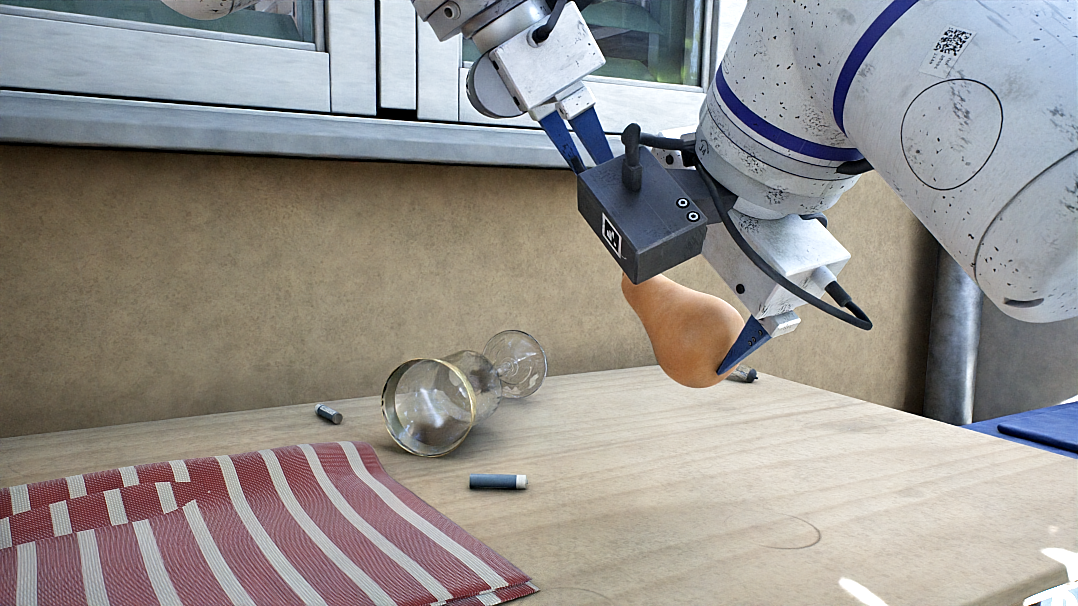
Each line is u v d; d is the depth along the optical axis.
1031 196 0.297
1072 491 0.649
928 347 1.412
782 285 0.448
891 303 1.347
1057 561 0.522
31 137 0.681
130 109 0.751
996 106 0.310
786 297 0.491
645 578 0.480
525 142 0.927
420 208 0.911
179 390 0.809
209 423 0.770
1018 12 0.320
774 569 0.497
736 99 0.438
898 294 1.353
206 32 0.803
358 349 0.896
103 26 0.760
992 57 0.316
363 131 0.837
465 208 0.939
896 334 1.364
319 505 0.562
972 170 0.315
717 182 0.486
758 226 0.489
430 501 0.589
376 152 0.827
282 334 0.852
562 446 0.723
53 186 0.735
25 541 0.499
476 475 0.614
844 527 0.563
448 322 0.947
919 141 0.335
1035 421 1.004
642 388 0.946
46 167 0.731
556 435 0.755
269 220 0.831
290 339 0.857
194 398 0.817
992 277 0.320
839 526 0.564
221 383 0.828
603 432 0.768
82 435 0.728
